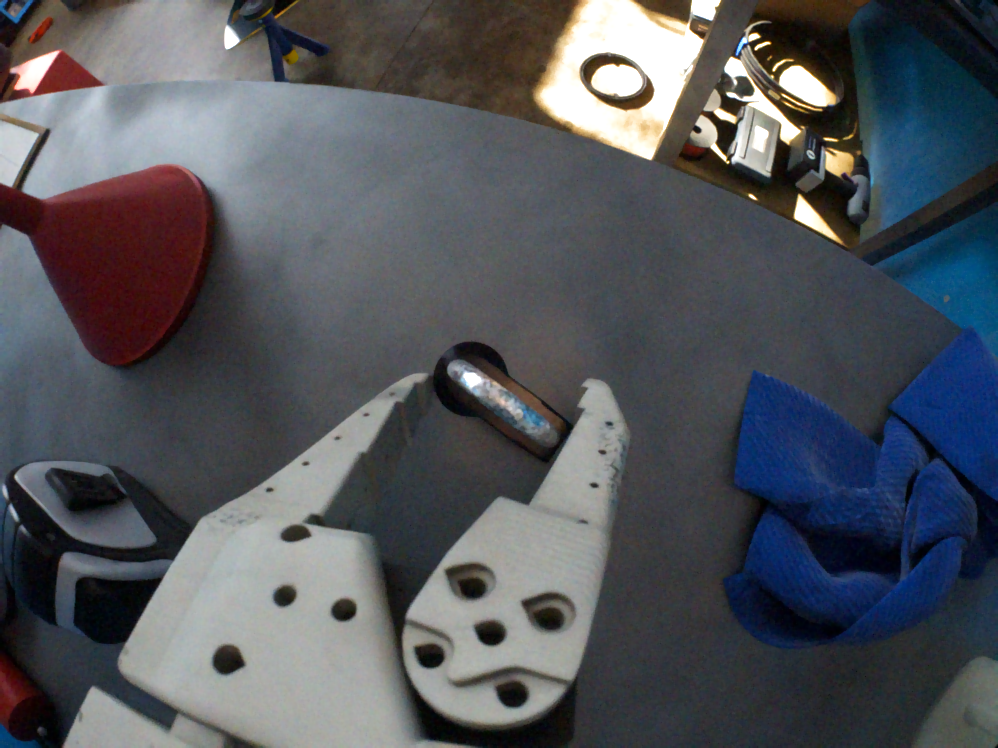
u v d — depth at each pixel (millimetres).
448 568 50
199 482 176
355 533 57
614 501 76
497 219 175
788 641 131
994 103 328
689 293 165
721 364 161
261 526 57
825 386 156
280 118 191
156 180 168
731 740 142
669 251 168
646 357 164
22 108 240
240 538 58
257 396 177
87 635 99
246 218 186
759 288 163
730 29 404
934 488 114
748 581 150
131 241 153
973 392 115
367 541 56
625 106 1097
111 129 208
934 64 484
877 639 107
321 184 184
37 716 153
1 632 184
